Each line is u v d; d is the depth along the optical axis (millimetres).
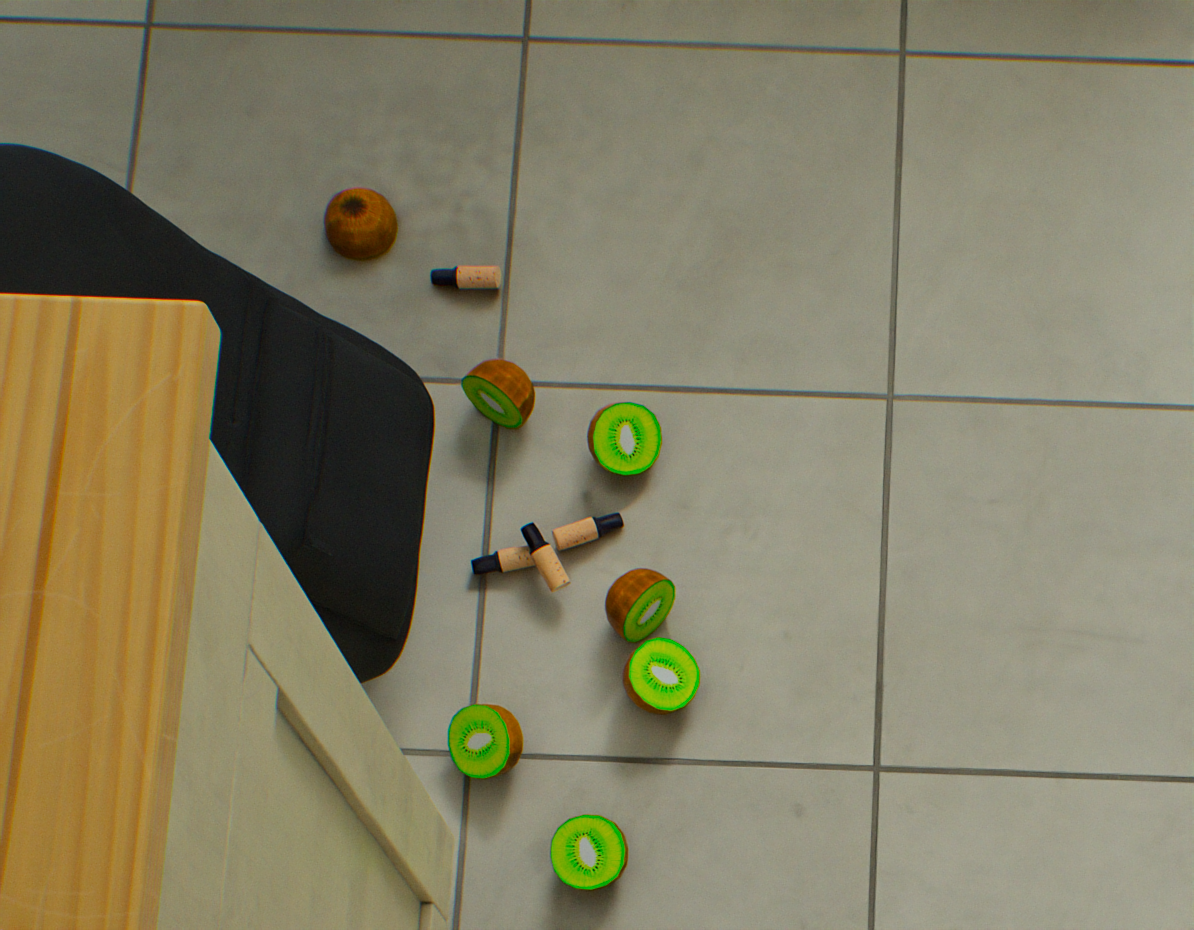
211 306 1659
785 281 1950
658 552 1892
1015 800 1848
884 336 1940
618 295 1945
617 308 1942
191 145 1972
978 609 1885
